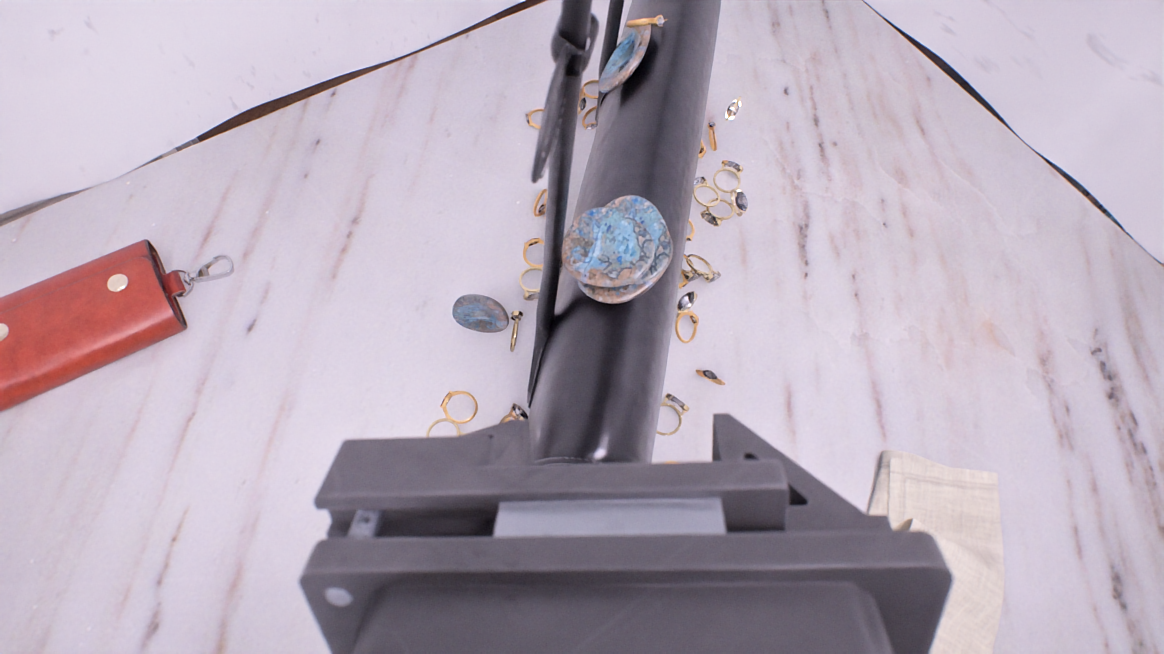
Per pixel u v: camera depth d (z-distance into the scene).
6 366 0.378
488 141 0.502
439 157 0.493
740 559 0.109
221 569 0.363
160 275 0.428
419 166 0.488
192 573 0.361
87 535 0.365
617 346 0.293
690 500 0.124
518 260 0.460
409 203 0.474
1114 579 0.396
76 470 0.380
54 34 0.374
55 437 0.387
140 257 0.410
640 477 0.126
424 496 0.128
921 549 0.107
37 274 0.430
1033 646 0.377
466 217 0.472
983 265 0.487
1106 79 0.473
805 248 0.482
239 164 0.477
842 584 0.108
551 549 0.114
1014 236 0.501
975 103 0.558
